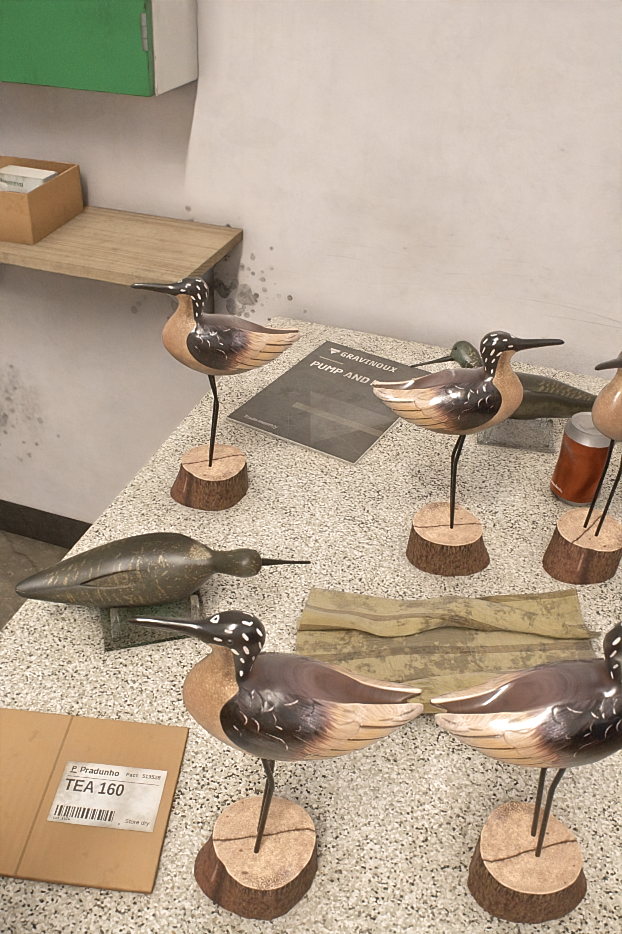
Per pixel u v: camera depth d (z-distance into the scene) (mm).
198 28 1325
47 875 663
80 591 840
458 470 1158
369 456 1176
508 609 906
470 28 1203
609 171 1248
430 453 1189
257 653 523
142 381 1744
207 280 1530
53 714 791
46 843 685
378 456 1177
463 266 1399
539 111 1234
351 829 717
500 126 1263
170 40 1250
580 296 1363
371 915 657
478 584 975
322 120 1343
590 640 909
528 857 652
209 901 660
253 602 935
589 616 939
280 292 1533
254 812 675
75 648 869
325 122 1343
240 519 1052
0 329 1791
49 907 649
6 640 873
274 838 658
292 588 956
